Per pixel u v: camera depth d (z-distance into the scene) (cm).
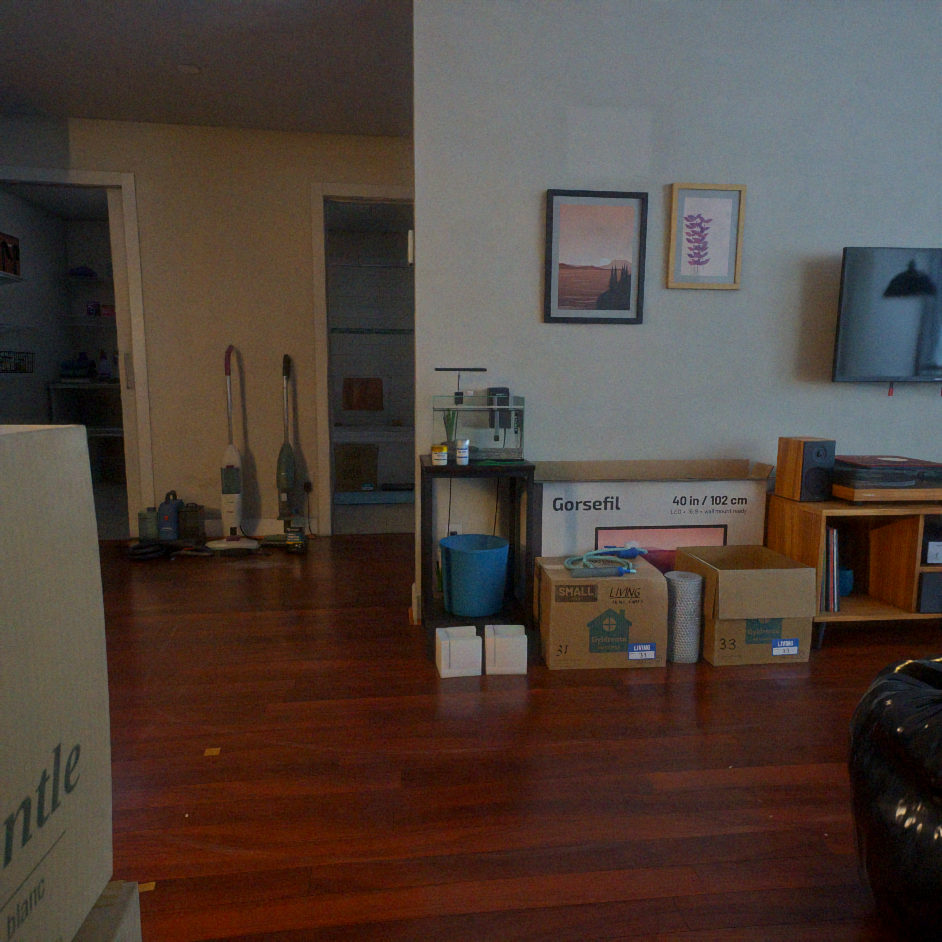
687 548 276.8
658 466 288.4
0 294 543.0
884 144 285.9
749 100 276.9
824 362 295.3
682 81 272.8
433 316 272.9
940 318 283.0
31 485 41.1
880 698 128.8
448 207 268.2
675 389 288.9
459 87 263.0
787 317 290.7
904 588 265.8
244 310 417.8
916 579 261.0
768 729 203.6
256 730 200.8
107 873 51.4
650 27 268.7
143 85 348.2
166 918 132.8
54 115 391.4
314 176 412.8
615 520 274.6
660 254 280.7
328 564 375.5
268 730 200.8
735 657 247.8
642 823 160.5
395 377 707.1
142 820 161.2
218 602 312.5
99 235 657.6
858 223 289.0
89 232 656.3
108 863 51.5
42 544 42.0
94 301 664.5
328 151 411.9
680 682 233.7
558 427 285.0
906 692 126.9
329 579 348.0
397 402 710.7
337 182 414.7
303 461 433.9
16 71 336.4
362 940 127.4
